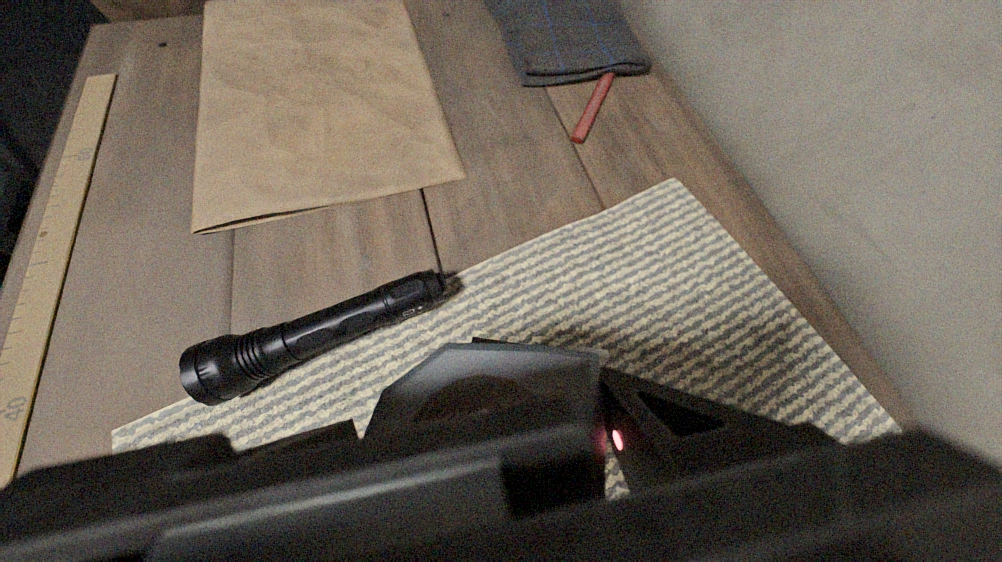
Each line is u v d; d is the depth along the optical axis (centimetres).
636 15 37.6
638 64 32.8
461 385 8.9
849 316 24.2
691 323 22.6
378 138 28.1
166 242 23.1
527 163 28.2
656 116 31.7
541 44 33.8
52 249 22.2
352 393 19.4
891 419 20.8
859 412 20.9
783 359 22.0
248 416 18.6
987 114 16.2
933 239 19.1
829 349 22.5
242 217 23.2
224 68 29.3
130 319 20.8
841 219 23.2
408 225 25.0
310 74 30.5
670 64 34.6
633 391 8.4
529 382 9.0
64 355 19.7
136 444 17.7
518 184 27.2
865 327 23.4
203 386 16.3
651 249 24.9
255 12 33.0
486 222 25.5
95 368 19.5
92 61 30.0
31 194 119.1
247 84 28.6
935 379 20.4
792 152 25.3
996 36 15.4
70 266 22.0
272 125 27.1
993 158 16.3
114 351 20.0
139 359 19.9
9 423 17.9
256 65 29.8
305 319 18.4
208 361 16.4
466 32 35.2
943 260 18.9
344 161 26.7
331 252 23.7
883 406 21.6
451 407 8.6
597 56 32.7
